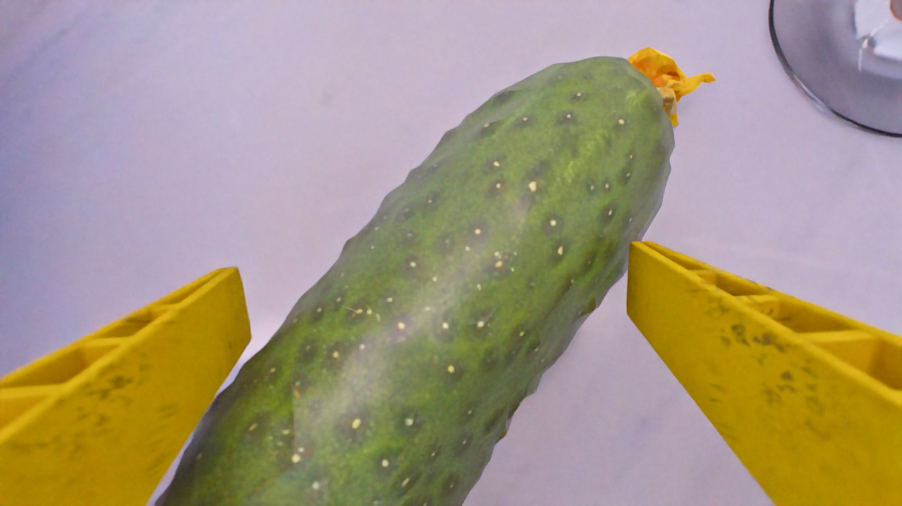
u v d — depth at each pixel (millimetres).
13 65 138
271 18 145
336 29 145
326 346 79
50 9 143
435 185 90
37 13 142
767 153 141
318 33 144
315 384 76
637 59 129
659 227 134
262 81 140
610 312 128
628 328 127
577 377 124
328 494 72
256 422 75
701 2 152
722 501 118
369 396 76
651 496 118
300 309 89
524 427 121
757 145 141
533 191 84
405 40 145
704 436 122
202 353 80
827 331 60
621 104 94
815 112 145
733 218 136
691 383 77
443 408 79
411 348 78
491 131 93
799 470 54
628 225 96
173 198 131
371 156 136
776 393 57
